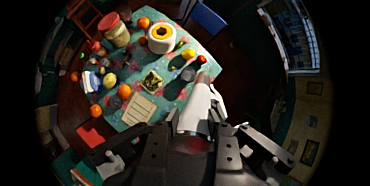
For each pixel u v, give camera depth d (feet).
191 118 0.360
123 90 1.144
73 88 2.275
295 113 2.477
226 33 4.595
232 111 5.127
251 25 2.943
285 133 2.641
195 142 0.299
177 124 0.348
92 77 0.938
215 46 4.430
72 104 2.285
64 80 1.778
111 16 0.572
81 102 2.609
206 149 0.309
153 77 1.448
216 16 1.512
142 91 1.450
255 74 5.648
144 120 1.490
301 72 1.620
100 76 1.171
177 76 1.590
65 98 1.938
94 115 0.998
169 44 1.147
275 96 2.561
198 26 4.057
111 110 1.301
